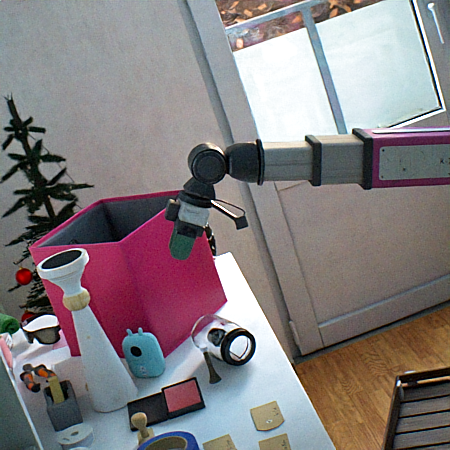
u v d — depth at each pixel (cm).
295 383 174.1
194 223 188.2
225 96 321.8
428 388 240.7
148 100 310.9
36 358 226.5
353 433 280.3
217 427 168.4
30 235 288.8
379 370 310.9
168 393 184.7
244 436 162.3
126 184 315.1
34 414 197.6
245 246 320.4
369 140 185.6
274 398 171.5
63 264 183.8
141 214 229.0
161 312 204.5
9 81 308.0
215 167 187.2
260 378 180.8
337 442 278.7
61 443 176.5
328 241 334.7
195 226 188.3
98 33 306.7
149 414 181.1
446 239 336.8
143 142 313.1
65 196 275.5
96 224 233.4
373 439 273.1
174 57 309.1
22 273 272.2
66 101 309.8
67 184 314.3
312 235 334.0
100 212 234.6
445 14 322.8
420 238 336.2
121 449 172.0
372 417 284.9
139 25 306.9
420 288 337.0
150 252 204.3
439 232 336.2
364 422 283.9
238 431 164.6
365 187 187.2
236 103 322.4
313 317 336.3
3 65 307.1
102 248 201.7
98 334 187.8
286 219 332.6
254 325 204.6
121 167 314.1
